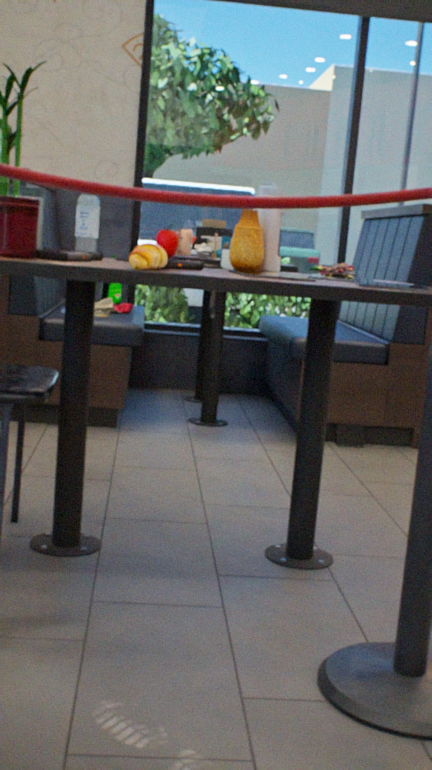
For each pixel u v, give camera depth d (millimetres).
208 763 1441
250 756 1471
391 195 1573
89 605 2010
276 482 3192
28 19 4644
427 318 3871
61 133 4745
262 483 3163
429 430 1634
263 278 2036
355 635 1969
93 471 3137
